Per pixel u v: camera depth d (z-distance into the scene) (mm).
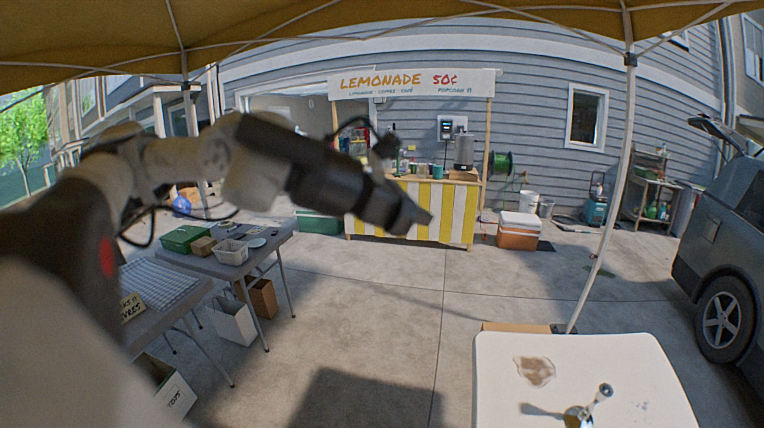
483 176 2358
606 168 3120
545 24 2635
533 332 1217
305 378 1358
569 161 3310
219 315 1500
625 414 360
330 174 288
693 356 815
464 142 2411
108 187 187
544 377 558
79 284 89
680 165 2497
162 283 1016
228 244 1329
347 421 1104
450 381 1299
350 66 3749
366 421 1103
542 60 2881
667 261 1994
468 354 1469
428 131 3829
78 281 89
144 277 1052
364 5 1063
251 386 1273
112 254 152
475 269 2380
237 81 4369
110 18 667
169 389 954
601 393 352
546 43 2739
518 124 3375
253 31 1262
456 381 1294
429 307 1930
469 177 2469
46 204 97
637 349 531
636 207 3115
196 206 4746
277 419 1092
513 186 3747
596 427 369
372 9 1062
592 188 3314
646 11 495
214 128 285
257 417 1089
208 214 1907
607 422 367
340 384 1324
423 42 3283
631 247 2441
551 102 3080
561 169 3399
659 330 1199
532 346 669
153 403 64
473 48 3117
